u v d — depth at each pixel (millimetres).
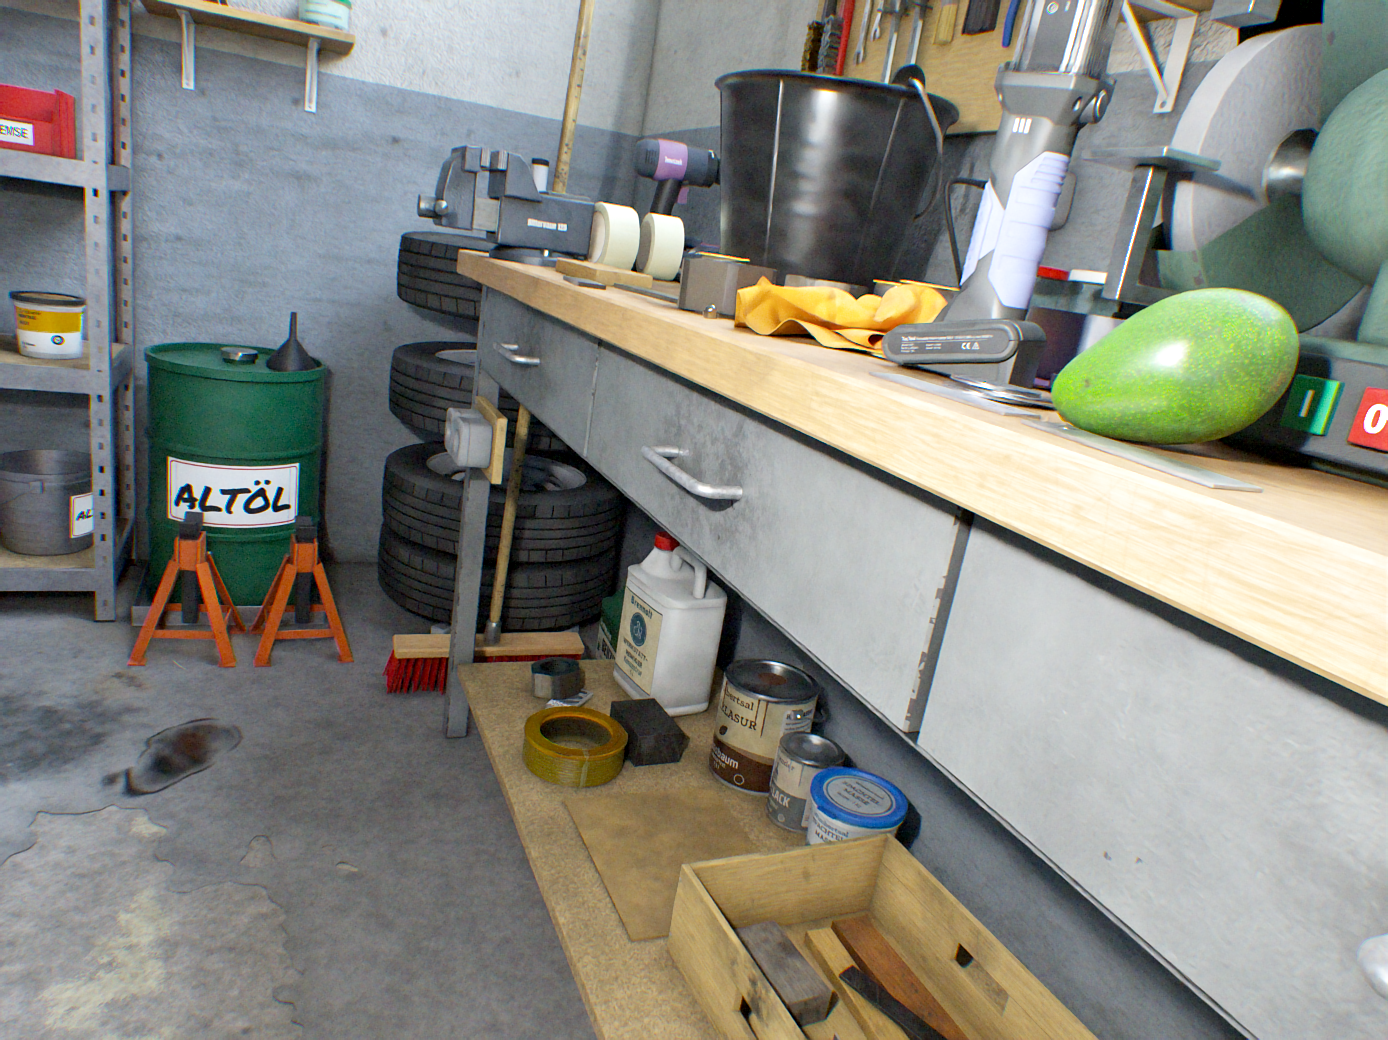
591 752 1424
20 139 1770
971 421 425
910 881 1167
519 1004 1213
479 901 1387
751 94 1110
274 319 2346
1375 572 266
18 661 1834
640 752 1504
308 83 2202
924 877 1144
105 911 1257
